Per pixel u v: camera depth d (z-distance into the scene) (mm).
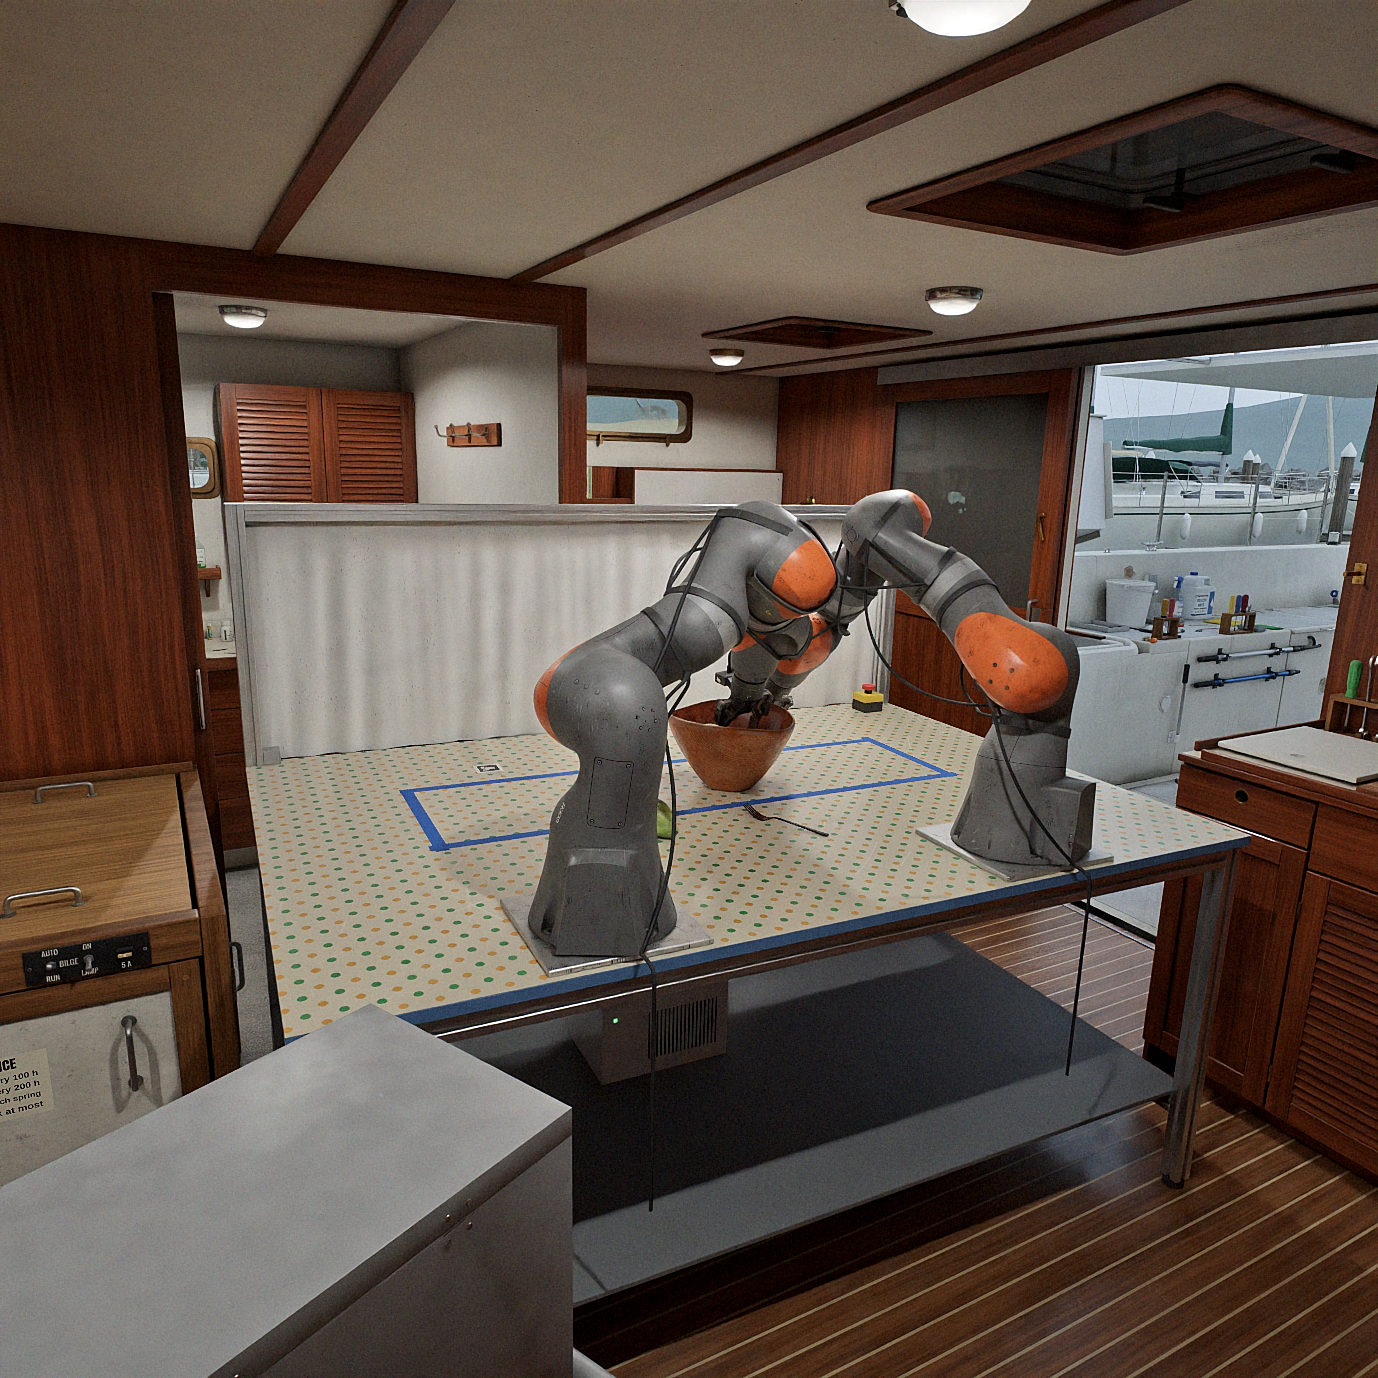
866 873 1852
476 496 3457
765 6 995
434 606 2555
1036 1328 1904
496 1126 780
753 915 1669
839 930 1656
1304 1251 2109
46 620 2211
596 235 2021
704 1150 2027
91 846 1909
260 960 3220
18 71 1212
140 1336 588
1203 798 2529
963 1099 2210
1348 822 2224
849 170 1538
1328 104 1221
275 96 1277
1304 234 1877
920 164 1500
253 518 2281
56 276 2090
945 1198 2238
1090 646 5041
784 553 1644
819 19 1021
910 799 2272
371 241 2126
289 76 1208
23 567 2170
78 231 2092
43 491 2158
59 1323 595
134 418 2210
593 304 2911
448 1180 720
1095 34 1013
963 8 872
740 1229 1820
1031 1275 2029
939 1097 2215
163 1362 571
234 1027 1691
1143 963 3333
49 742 2264
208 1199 697
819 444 4908
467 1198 719
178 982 1636
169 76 1217
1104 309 2791
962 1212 2197
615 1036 2217
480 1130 775
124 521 2243
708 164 1524
